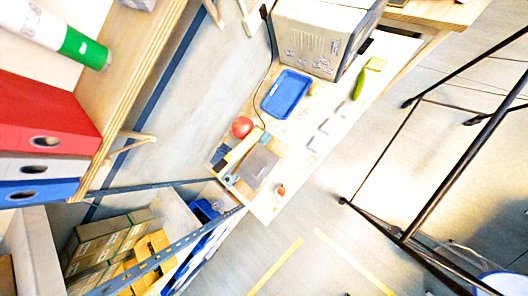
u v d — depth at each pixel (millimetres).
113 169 523
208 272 1692
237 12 506
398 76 807
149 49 231
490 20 1015
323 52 545
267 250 1452
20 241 335
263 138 668
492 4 1019
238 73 689
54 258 322
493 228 915
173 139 643
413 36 877
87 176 279
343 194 1249
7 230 383
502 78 965
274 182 735
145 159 598
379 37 622
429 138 1074
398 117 1157
